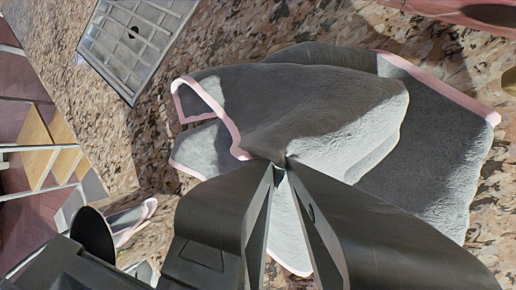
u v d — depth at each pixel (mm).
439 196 110
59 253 75
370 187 132
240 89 159
